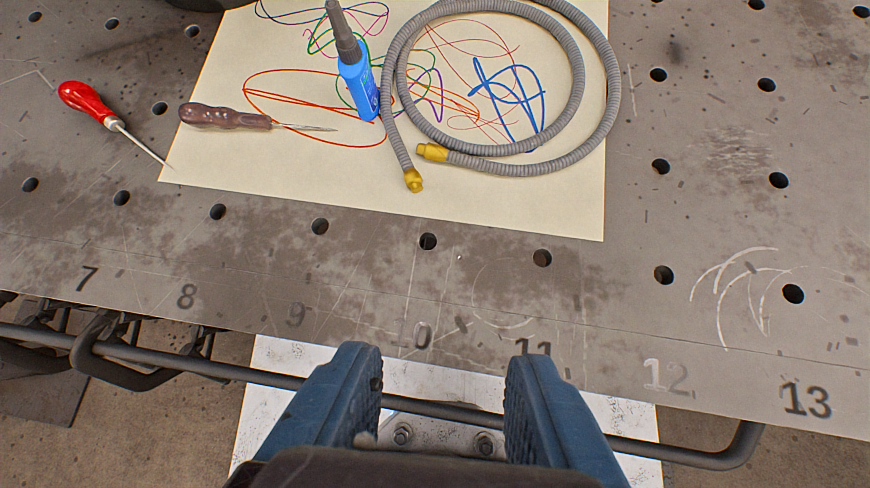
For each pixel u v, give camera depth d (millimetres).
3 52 363
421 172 300
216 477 999
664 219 279
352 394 75
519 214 285
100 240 298
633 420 411
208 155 315
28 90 347
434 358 258
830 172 283
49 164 321
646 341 254
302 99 327
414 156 305
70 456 1033
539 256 887
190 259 289
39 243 300
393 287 274
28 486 1016
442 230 285
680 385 245
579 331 258
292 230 292
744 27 326
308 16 355
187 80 341
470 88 322
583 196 287
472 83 323
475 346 259
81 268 291
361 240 286
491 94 319
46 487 1013
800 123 296
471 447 372
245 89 334
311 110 323
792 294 266
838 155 286
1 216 309
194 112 301
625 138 300
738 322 254
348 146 311
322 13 356
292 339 267
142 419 1052
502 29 339
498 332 261
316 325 269
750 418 237
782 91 305
